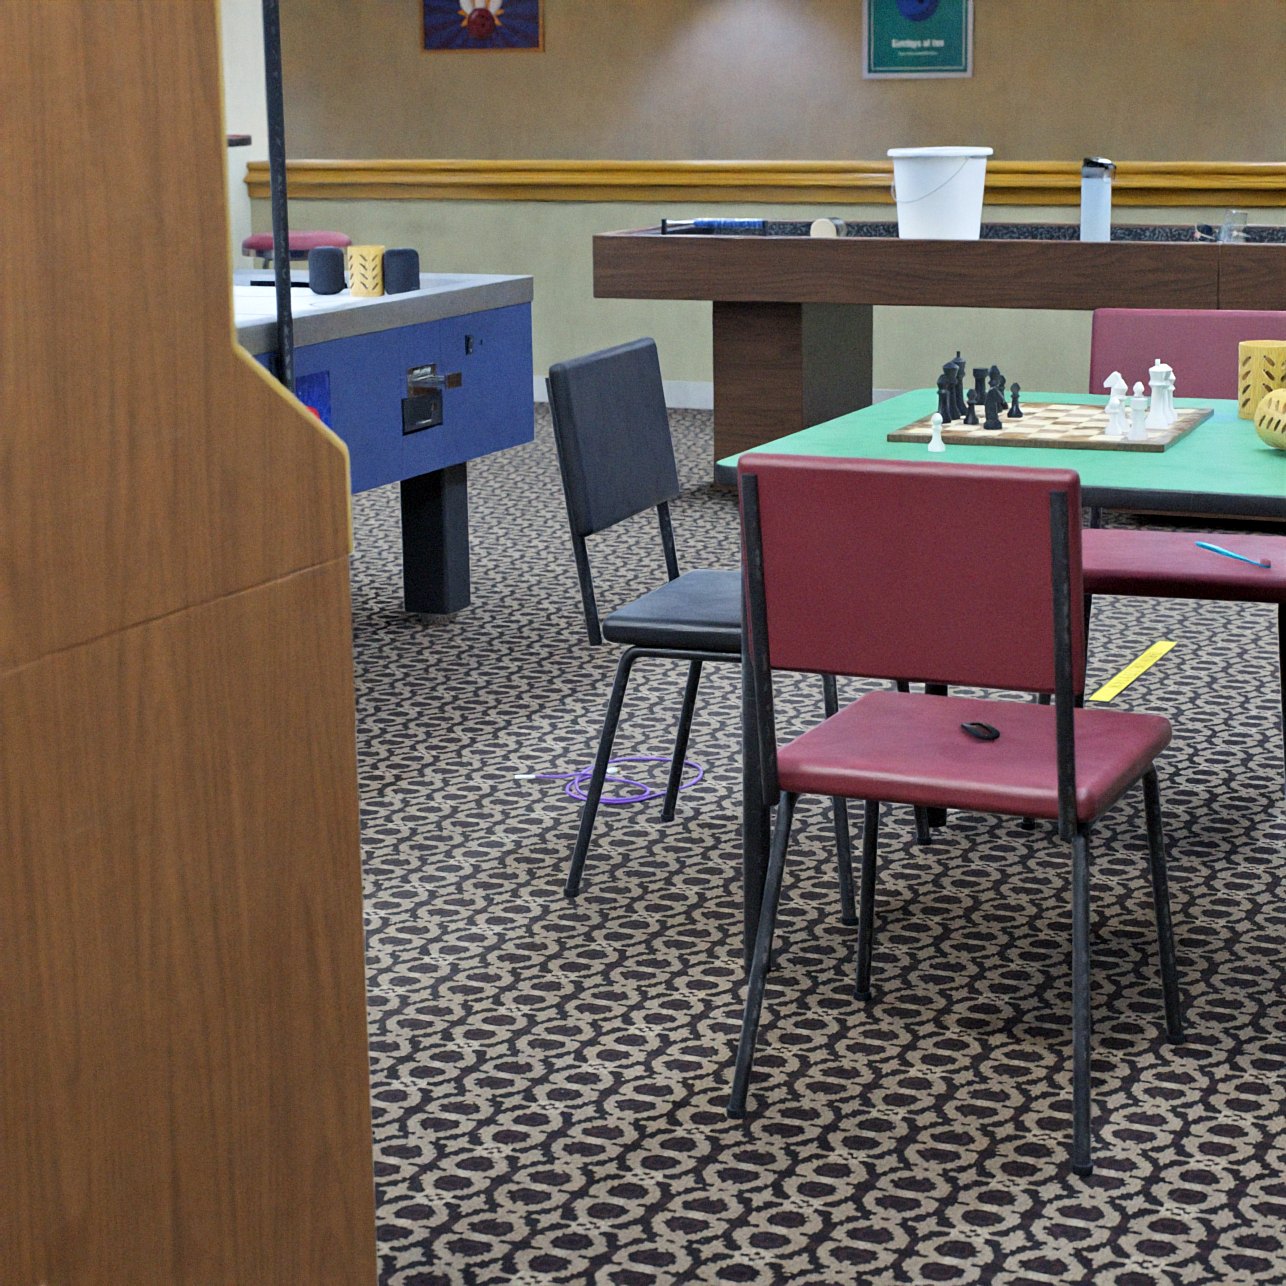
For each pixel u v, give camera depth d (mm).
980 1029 3582
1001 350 9392
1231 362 4669
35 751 1976
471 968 3854
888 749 3273
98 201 1995
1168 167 9003
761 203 9658
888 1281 2852
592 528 4069
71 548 1997
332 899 2387
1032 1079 3406
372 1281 2508
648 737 5144
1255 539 4628
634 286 7698
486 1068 3471
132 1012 2116
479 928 4030
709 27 15608
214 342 2149
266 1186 2321
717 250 7567
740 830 4518
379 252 6049
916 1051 3507
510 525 7499
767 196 9628
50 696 1988
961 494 2987
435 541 6116
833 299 7450
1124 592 4375
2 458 1915
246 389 2197
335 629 2356
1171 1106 3312
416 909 4125
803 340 7622
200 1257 2233
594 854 4395
